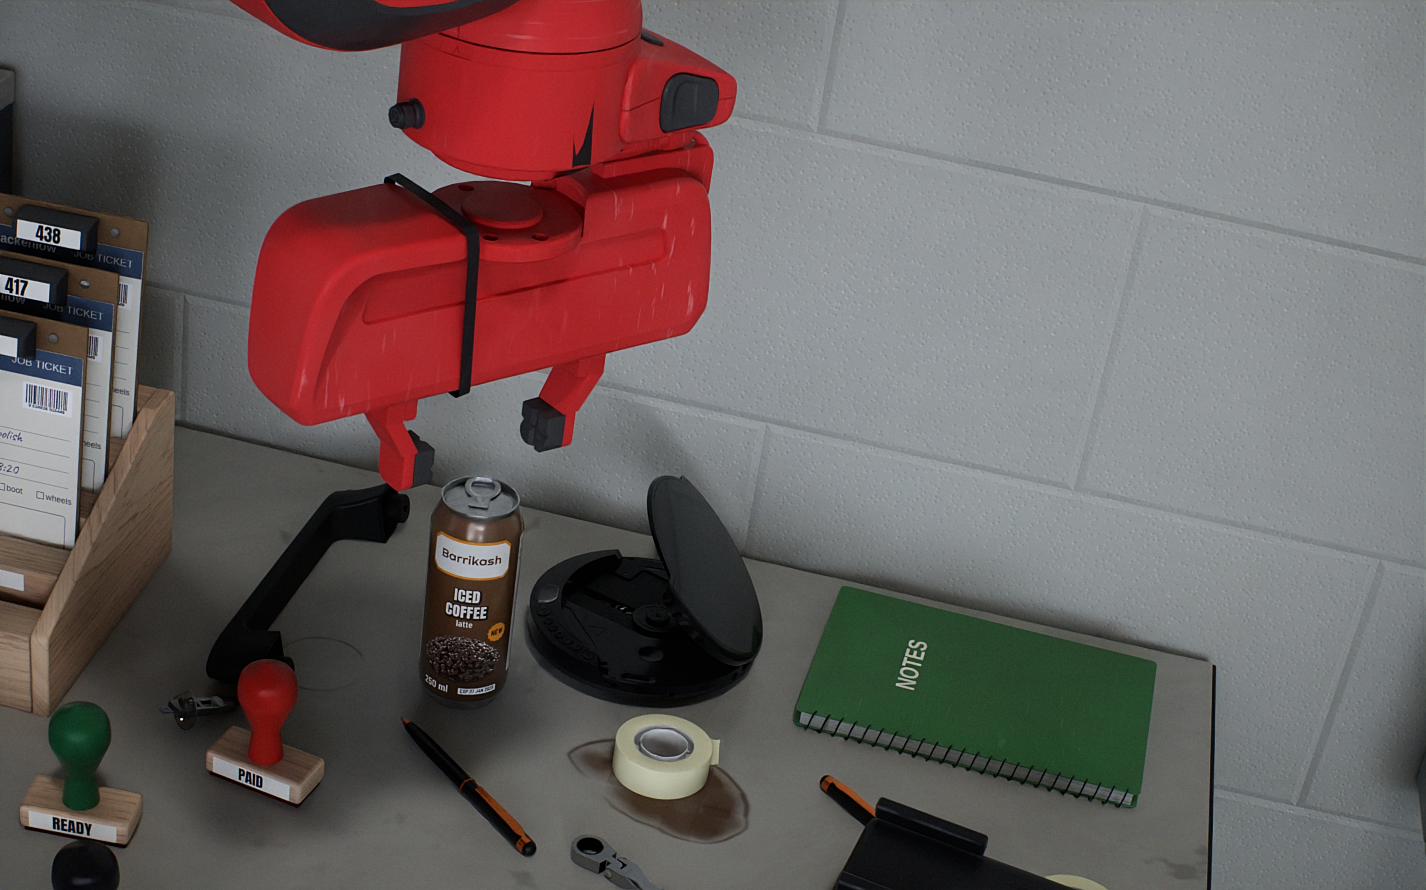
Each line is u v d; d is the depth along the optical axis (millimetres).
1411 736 1455
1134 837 1271
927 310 1386
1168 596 1444
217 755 1191
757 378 1432
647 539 1484
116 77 1425
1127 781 1298
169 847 1144
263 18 721
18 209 1270
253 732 1184
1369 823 1494
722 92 858
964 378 1403
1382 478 1376
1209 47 1274
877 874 1110
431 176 1412
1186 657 1448
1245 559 1421
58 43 1422
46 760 1190
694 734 1267
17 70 1437
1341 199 1299
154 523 1341
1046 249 1352
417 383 843
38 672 1208
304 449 1526
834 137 1349
